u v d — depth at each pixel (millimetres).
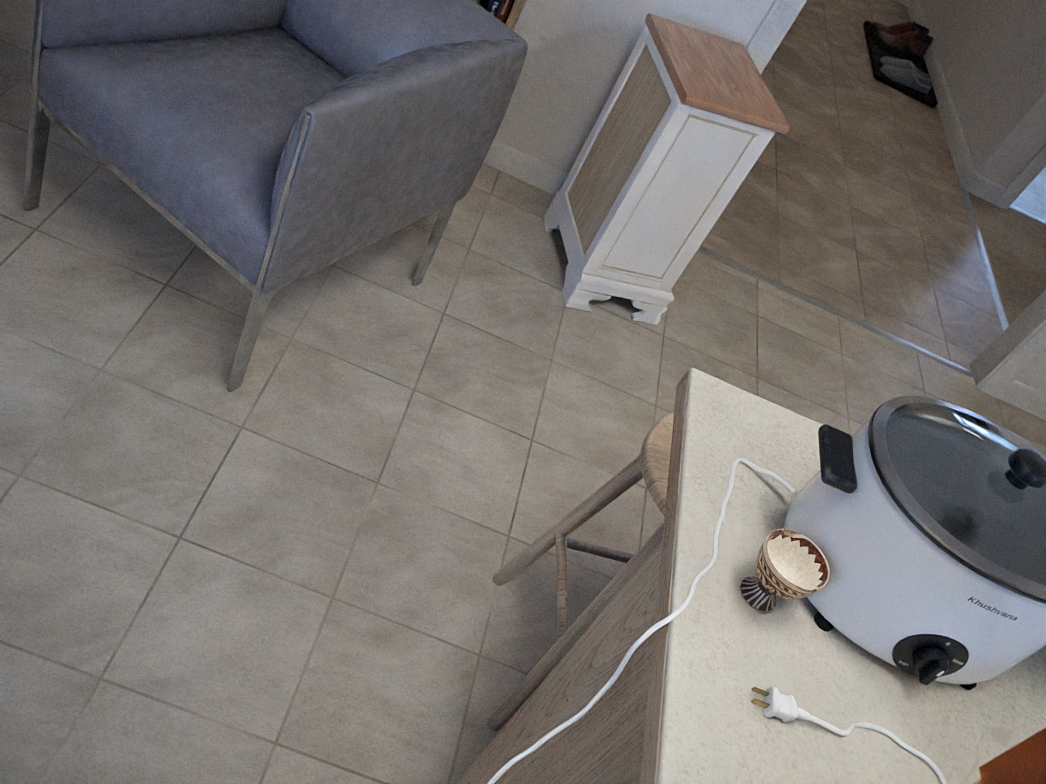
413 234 2768
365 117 1802
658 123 2482
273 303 2381
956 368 3419
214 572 1853
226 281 2370
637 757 956
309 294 2449
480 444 2330
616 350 2767
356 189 1951
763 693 954
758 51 2779
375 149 1906
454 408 2377
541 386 2548
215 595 1823
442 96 1985
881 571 980
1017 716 1077
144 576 1795
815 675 1007
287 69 2146
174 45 2087
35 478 1842
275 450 2093
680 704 920
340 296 2486
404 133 1958
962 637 985
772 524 1134
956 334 3587
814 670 1011
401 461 2204
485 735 1841
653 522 2375
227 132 1955
